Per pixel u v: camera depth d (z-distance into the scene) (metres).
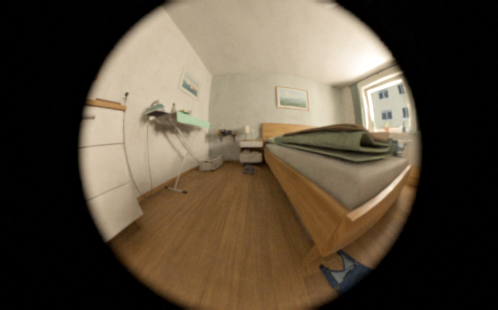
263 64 1.553
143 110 0.505
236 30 0.684
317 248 0.160
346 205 0.148
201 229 0.411
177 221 0.417
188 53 0.844
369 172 0.142
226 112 2.034
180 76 0.898
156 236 0.239
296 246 0.298
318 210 0.219
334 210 0.155
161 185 0.758
